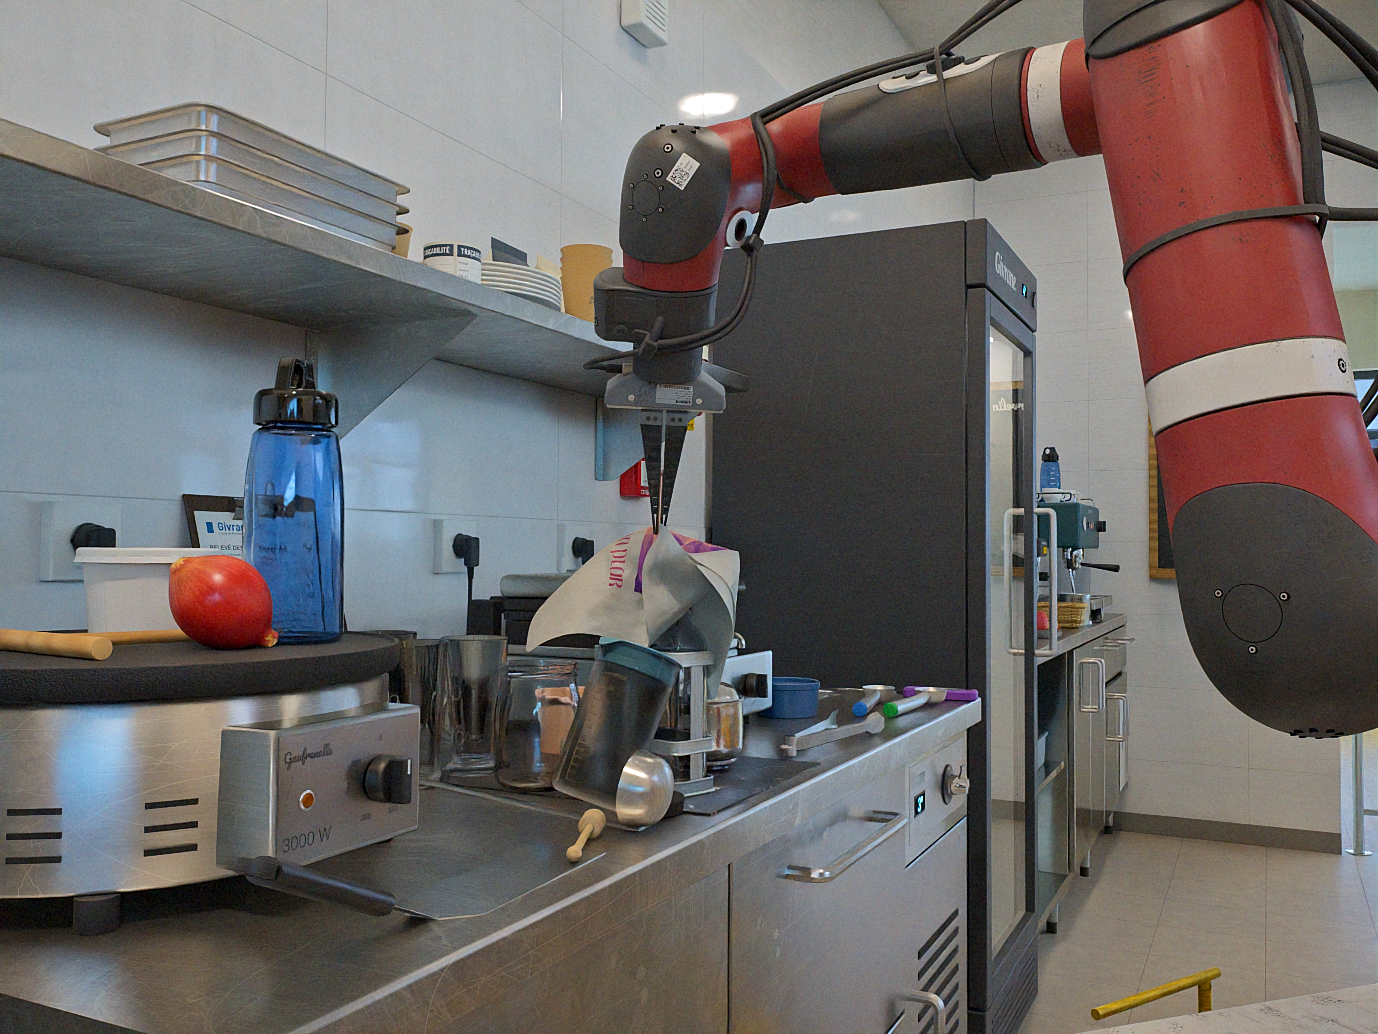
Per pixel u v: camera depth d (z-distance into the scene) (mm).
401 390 1749
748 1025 1141
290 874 643
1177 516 657
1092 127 879
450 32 1863
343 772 812
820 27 3433
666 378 1035
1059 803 3532
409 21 1774
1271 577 609
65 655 823
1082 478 4966
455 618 1860
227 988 644
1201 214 645
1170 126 664
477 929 747
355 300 1393
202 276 1276
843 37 3620
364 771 831
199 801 767
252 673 782
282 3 1544
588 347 1703
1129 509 4877
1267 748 4616
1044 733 3450
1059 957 3316
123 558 967
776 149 1036
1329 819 4512
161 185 1017
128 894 818
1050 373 5040
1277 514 609
